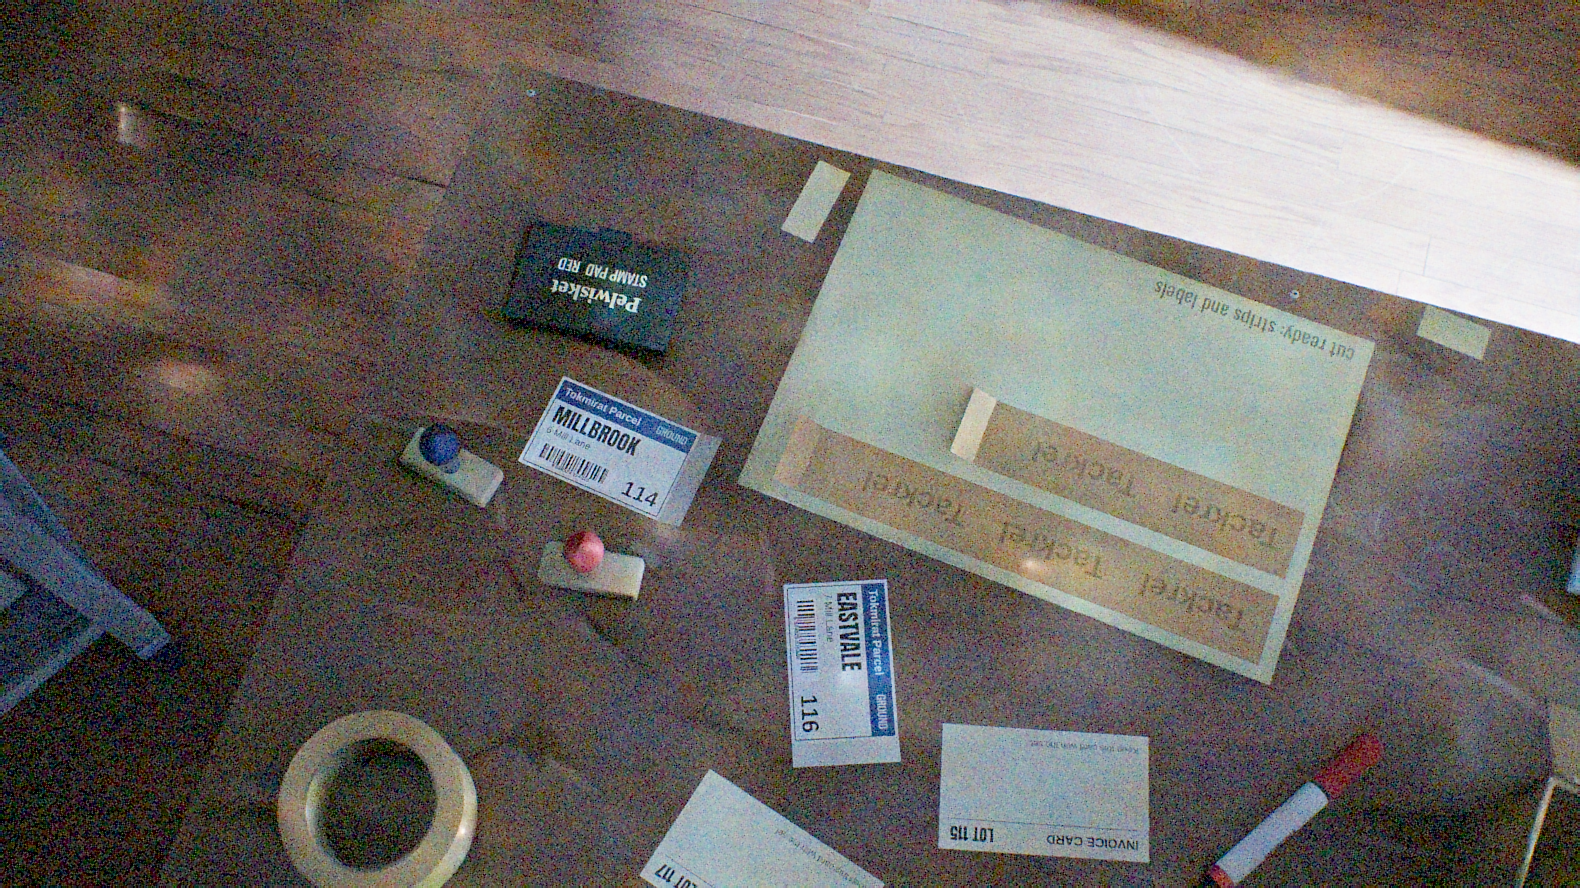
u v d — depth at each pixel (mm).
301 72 2292
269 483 2090
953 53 2295
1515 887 949
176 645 2020
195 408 2125
